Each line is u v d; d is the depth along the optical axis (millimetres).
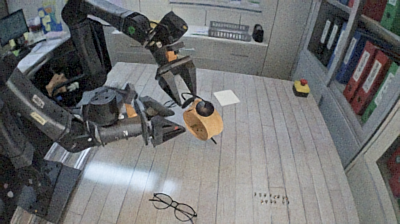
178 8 1639
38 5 1614
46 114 333
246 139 730
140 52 1672
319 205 535
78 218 463
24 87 296
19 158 352
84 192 525
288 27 1633
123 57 1717
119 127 434
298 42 1711
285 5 1506
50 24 1690
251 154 680
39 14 1603
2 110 293
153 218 496
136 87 926
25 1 1563
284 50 1787
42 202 441
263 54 1569
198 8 1617
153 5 1634
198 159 654
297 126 796
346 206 524
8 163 1397
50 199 459
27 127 1764
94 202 507
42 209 430
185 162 642
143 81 966
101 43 1316
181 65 535
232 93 934
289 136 752
